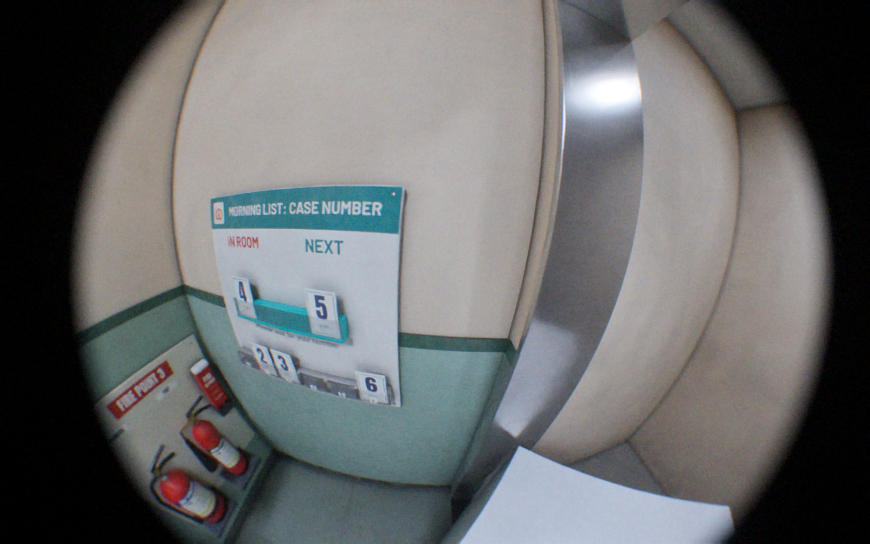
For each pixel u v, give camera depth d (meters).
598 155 0.258
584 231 0.300
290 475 0.613
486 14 0.212
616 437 0.901
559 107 0.243
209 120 0.204
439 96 0.289
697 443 0.396
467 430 0.570
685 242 0.434
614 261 0.322
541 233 0.351
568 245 0.306
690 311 0.555
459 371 0.471
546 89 0.287
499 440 0.484
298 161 0.302
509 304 0.428
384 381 0.421
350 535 0.411
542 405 0.438
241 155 0.269
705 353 0.597
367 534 0.446
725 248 0.471
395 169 0.330
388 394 0.433
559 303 0.339
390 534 0.478
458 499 0.748
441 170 0.337
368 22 0.203
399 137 0.311
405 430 0.554
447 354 0.452
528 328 0.352
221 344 0.420
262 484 0.458
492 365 0.473
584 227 0.298
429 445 0.597
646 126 0.312
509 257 0.396
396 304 0.392
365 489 0.718
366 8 0.183
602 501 0.238
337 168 0.318
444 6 0.200
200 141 0.218
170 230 0.259
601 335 0.378
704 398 0.497
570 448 0.798
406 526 0.543
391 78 0.267
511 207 0.365
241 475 0.312
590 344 0.382
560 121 0.248
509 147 0.328
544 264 0.318
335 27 0.194
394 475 0.720
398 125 0.303
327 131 0.291
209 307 0.373
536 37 0.235
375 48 0.235
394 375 0.450
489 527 0.236
